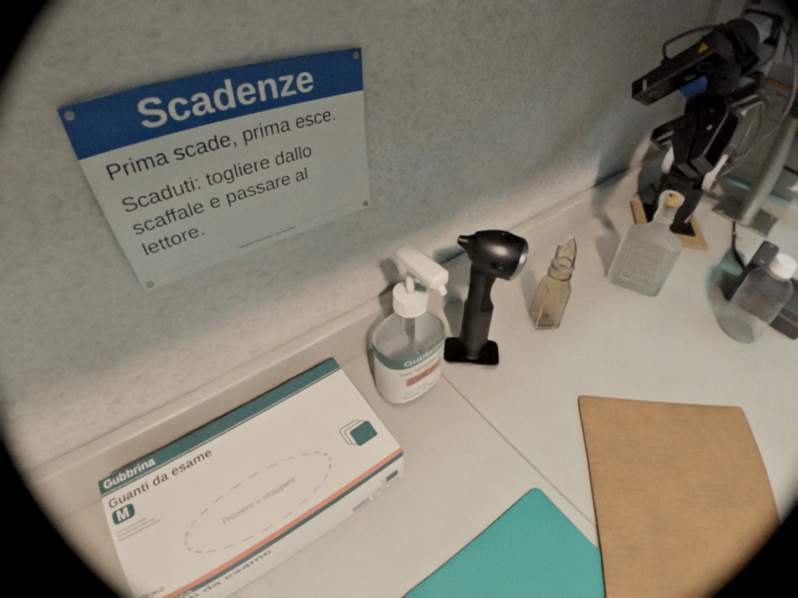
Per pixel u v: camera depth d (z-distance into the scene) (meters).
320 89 0.298
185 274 0.306
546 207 0.646
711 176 0.614
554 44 0.446
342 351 0.462
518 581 0.305
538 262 0.645
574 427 0.422
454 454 0.398
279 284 0.378
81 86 0.203
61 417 0.294
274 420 0.354
